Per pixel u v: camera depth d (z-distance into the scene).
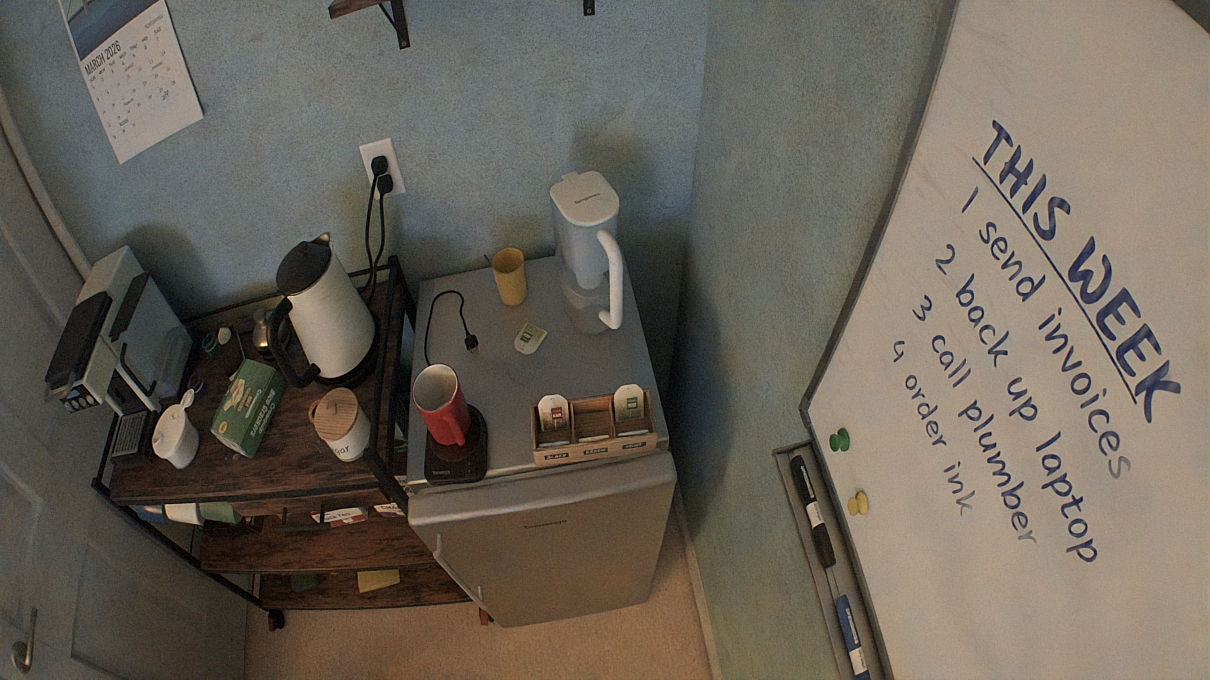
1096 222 0.182
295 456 0.767
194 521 0.796
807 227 0.594
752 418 0.874
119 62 0.495
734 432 0.983
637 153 0.970
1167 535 0.128
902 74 0.359
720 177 0.877
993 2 0.223
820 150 0.530
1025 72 0.214
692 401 1.292
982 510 0.308
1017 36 0.212
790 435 0.719
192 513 0.788
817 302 0.596
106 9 0.418
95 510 0.703
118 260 0.665
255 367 0.810
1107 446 0.184
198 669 0.967
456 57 0.755
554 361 0.910
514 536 0.829
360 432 0.752
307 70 0.685
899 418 0.426
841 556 0.533
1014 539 0.269
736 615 1.069
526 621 1.315
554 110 0.869
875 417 0.469
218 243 0.851
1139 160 0.140
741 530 0.992
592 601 1.259
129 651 0.694
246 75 0.644
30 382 0.526
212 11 0.540
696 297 1.141
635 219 1.088
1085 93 0.169
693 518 1.422
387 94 0.766
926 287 0.368
